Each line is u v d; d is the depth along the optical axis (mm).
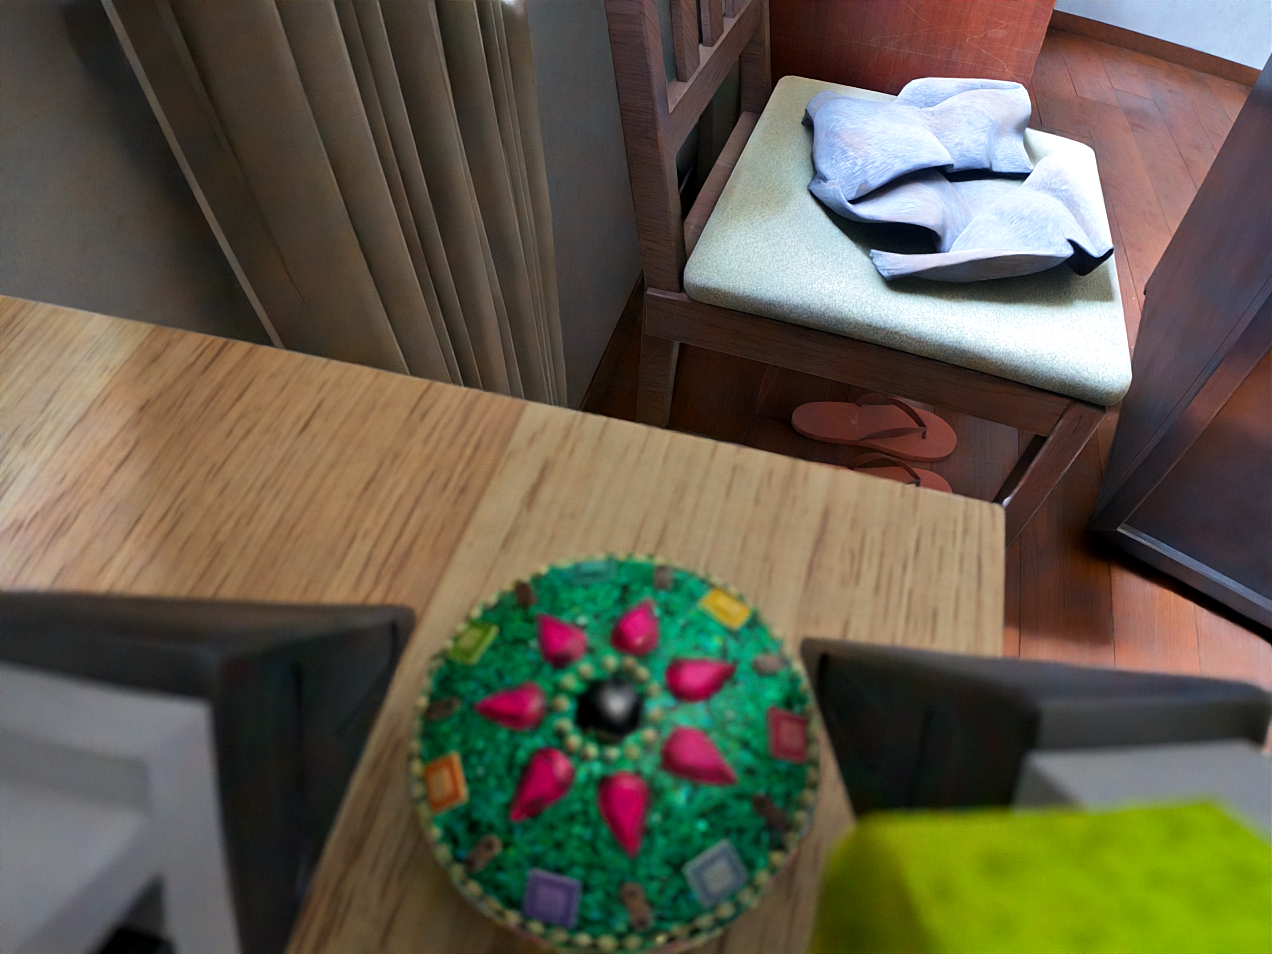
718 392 1162
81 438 151
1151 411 884
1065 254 566
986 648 123
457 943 96
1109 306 613
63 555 133
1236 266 740
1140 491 859
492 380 465
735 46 708
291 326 337
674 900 77
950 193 659
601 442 150
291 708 61
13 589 52
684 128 611
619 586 98
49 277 244
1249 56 1982
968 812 55
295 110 251
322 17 230
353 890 100
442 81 313
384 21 285
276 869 55
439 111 323
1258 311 619
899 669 73
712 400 1152
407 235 349
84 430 152
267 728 54
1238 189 838
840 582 131
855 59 882
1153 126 1784
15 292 230
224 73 233
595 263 967
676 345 753
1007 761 51
